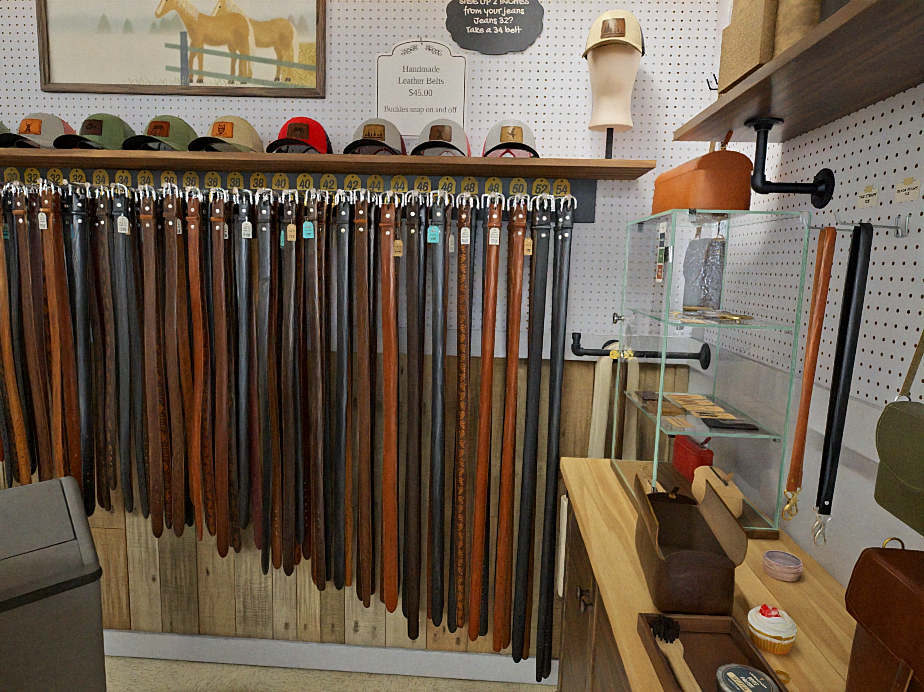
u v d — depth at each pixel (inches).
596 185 73.72
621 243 75.21
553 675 83.07
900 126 38.17
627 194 74.36
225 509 76.11
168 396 77.27
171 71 75.28
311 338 72.24
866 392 40.65
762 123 45.94
